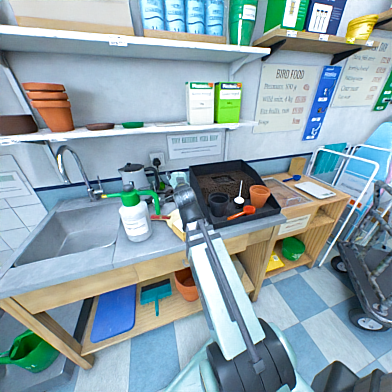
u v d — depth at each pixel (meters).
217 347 0.302
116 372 0.950
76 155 0.840
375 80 1.288
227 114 0.855
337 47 0.943
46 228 0.797
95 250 0.652
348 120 1.417
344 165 1.711
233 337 0.298
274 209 0.813
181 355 1.009
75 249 0.863
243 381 0.258
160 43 0.616
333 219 1.226
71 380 0.925
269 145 1.281
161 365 0.972
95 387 0.901
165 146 1.031
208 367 0.285
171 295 1.135
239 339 0.298
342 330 1.107
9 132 0.625
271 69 0.998
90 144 0.898
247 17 0.687
